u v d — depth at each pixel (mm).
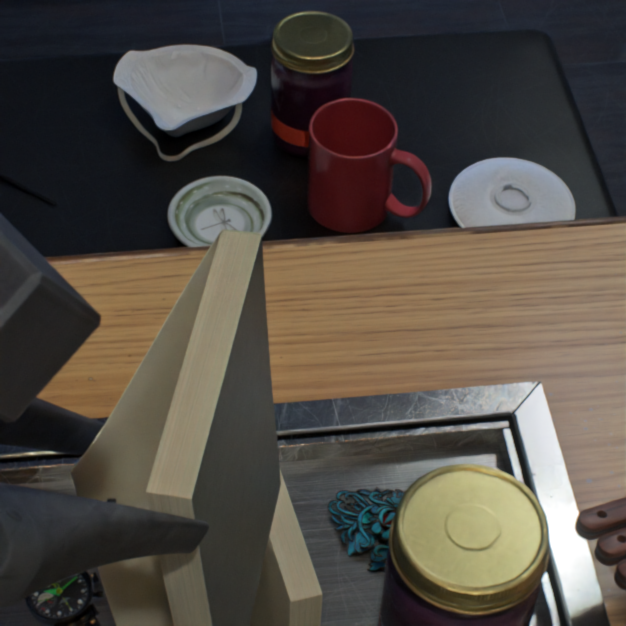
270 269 958
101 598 807
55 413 450
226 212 1365
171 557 471
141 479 505
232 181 1372
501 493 708
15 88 1493
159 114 1450
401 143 1449
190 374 466
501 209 1369
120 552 412
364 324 928
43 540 355
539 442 866
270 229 1364
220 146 1439
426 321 932
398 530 692
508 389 892
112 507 406
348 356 910
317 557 829
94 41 2228
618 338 926
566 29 2280
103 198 1386
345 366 905
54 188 1393
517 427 872
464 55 1548
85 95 1487
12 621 795
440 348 917
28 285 284
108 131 1450
